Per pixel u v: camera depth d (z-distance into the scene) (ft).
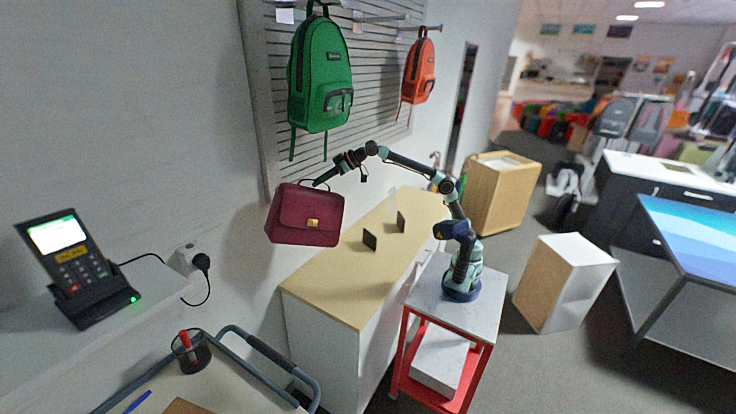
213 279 3.100
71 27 1.693
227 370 2.710
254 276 3.637
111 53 1.877
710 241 6.117
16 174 1.671
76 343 1.628
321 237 3.337
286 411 2.440
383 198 6.576
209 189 2.757
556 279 6.208
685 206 7.612
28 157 1.693
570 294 6.182
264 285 3.853
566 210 10.941
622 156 9.953
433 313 3.848
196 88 2.393
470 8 8.117
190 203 2.633
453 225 2.210
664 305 5.542
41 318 1.753
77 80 1.777
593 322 7.216
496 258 9.266
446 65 7.730
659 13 28.469
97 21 1.779
